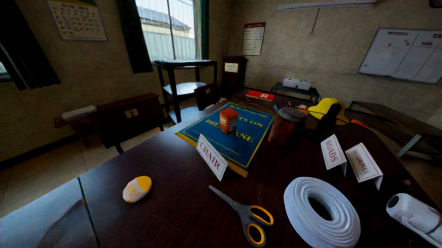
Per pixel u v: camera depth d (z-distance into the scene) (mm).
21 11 866
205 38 2747
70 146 1390
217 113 813
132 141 1546
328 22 2319
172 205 308
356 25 2093
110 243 229
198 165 429
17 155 1080
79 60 1310
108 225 256
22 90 1012
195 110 2057
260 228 262
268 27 3007
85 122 1534
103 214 275
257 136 597
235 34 3579
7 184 894
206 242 244
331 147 475
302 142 565
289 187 320
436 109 1825
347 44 2283
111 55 1557
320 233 221
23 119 1064
